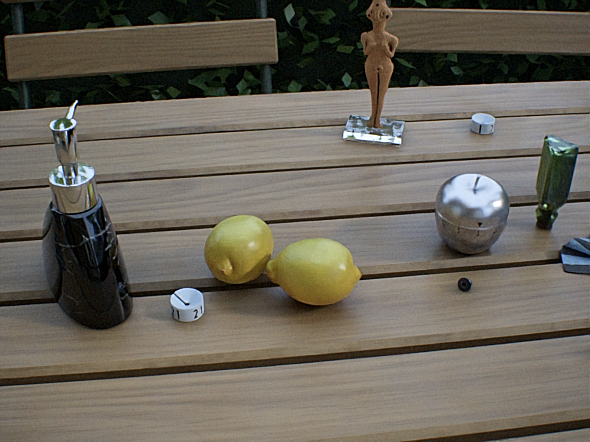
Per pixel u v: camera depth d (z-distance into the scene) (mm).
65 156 545
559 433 508
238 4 1950
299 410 526
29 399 530
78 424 513
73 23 1935
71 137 540
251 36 1254
